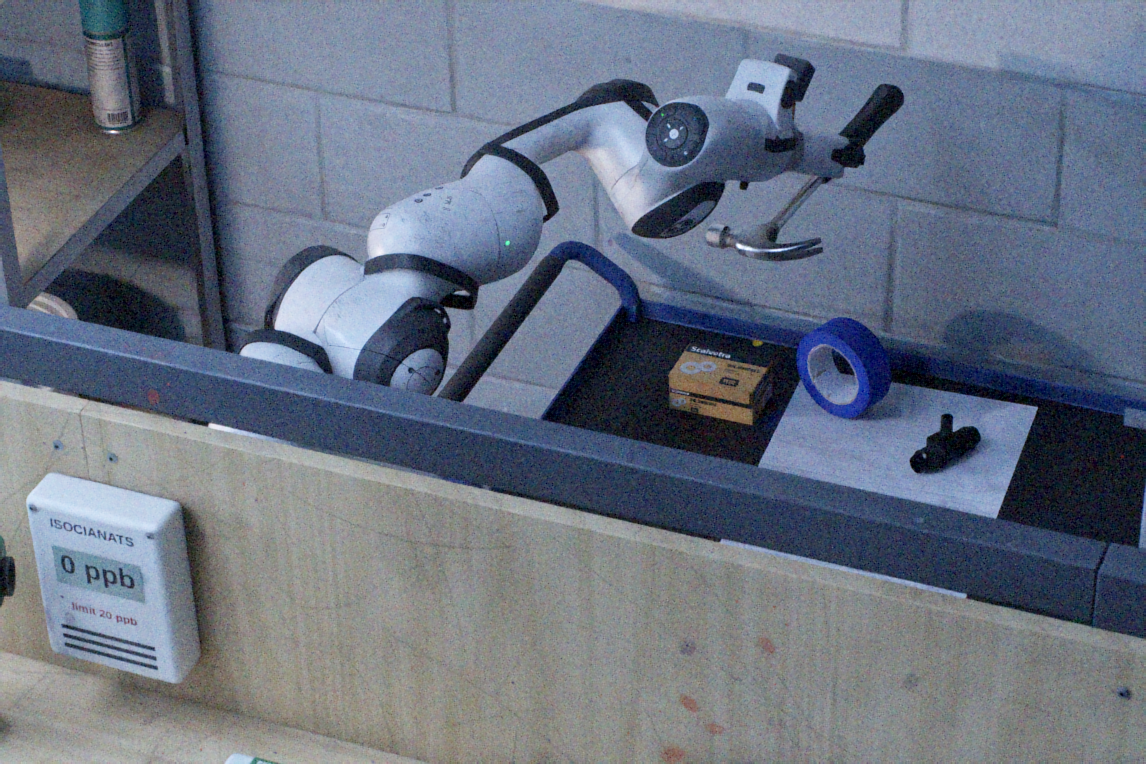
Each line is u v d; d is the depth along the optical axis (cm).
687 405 374.6
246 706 201.6
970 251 373.4
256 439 188.7
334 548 189.7
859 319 386.1
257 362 188.3
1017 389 375.8
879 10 358.6
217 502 191.4
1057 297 372.2
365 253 412.2
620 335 389.0
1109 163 358.3
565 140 322.0
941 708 177.5
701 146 314.9
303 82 399.3
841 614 176.3
